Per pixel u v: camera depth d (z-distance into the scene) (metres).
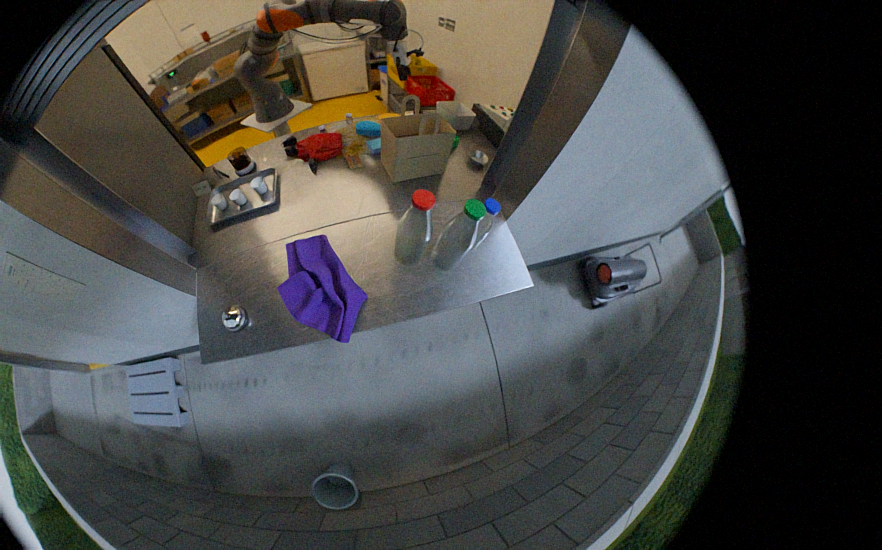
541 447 1.002
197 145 2.454
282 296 0.645
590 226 0.741
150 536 0.542
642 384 0.692
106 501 0.673
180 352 1.571
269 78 1.784
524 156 0.419
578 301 1.374
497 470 1.025
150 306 0.650
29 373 1.446
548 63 0.169
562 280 1.439
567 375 1.261
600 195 0.450
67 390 1.860
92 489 0.721
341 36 1.608
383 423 1.401
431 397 1.403
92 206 0.276
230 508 1.114
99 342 0.832
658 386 0.495
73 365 1.550
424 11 0.741
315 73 1.840
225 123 2.115
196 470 1.427
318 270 0.611
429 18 0.780
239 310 0.619
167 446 1.501
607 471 0.400
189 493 1.252
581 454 0.667
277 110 0.915
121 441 1.553
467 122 0.692
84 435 1.626
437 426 1.349
